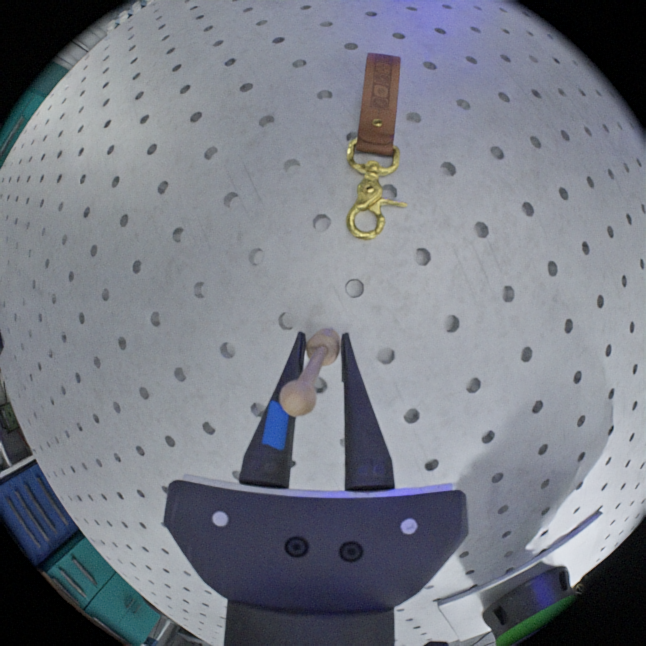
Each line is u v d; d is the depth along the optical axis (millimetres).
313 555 72
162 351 216
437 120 170
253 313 203
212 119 190
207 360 211
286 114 183
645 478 163
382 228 180
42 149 220
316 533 79
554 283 172
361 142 169
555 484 187
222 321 206
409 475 202
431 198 179
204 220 200
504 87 154
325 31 167
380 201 176
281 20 169
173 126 194
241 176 193
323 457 209
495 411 189
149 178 202
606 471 176
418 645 241
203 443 221
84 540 1224
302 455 210
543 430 185
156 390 221
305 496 91
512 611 161
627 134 126
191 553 69
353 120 178
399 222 184
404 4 149
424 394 194
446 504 84
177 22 177
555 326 176
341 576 66
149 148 200
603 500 178
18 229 238
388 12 155
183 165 197
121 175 205
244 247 198
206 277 204
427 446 198
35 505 1022
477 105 163
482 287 181
